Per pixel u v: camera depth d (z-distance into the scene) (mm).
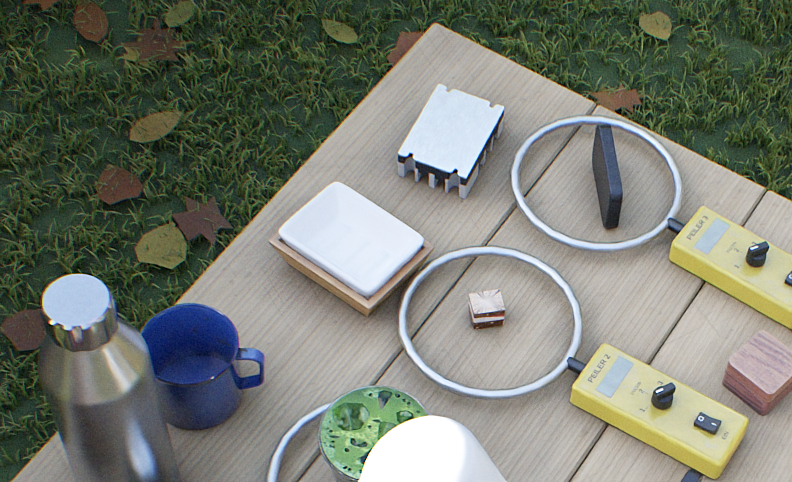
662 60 2758
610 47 2771
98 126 2536
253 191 2504
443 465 888
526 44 2722
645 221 1598
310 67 2631
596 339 1516
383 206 1565
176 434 1405
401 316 1477
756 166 2654
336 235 1508
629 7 2800
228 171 2524
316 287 1505
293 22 2681
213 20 2684
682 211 1611
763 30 2802
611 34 2788
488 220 1573
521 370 1487
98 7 2638
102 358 1168
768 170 2654
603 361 1467
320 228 1509
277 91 2622
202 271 2397
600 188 1586
